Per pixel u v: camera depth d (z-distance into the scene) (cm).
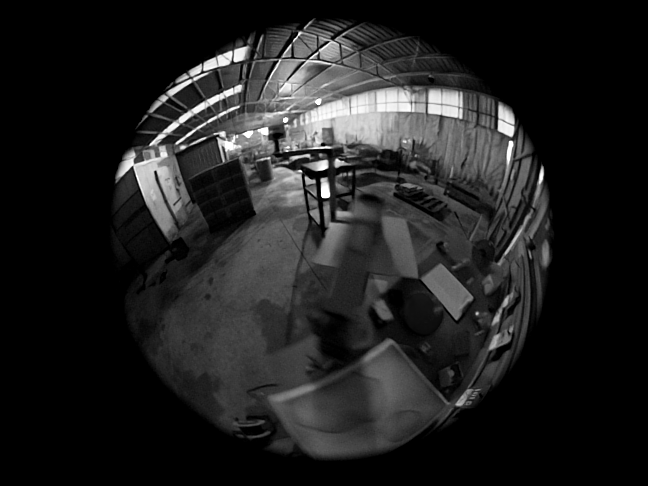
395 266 69.0
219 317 126.9
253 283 168.1
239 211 288.1
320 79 437.9
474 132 243.8
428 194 366.0
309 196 359.3
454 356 32.2
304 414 16.4
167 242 182.3
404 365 24.6
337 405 18.6
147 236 143.7
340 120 788.5
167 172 228.3
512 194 90.2
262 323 128.3
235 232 258.3
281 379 34.5
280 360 40.5
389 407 16.4
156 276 158.9
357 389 21.7
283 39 119.6
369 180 445.2
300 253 207.4
